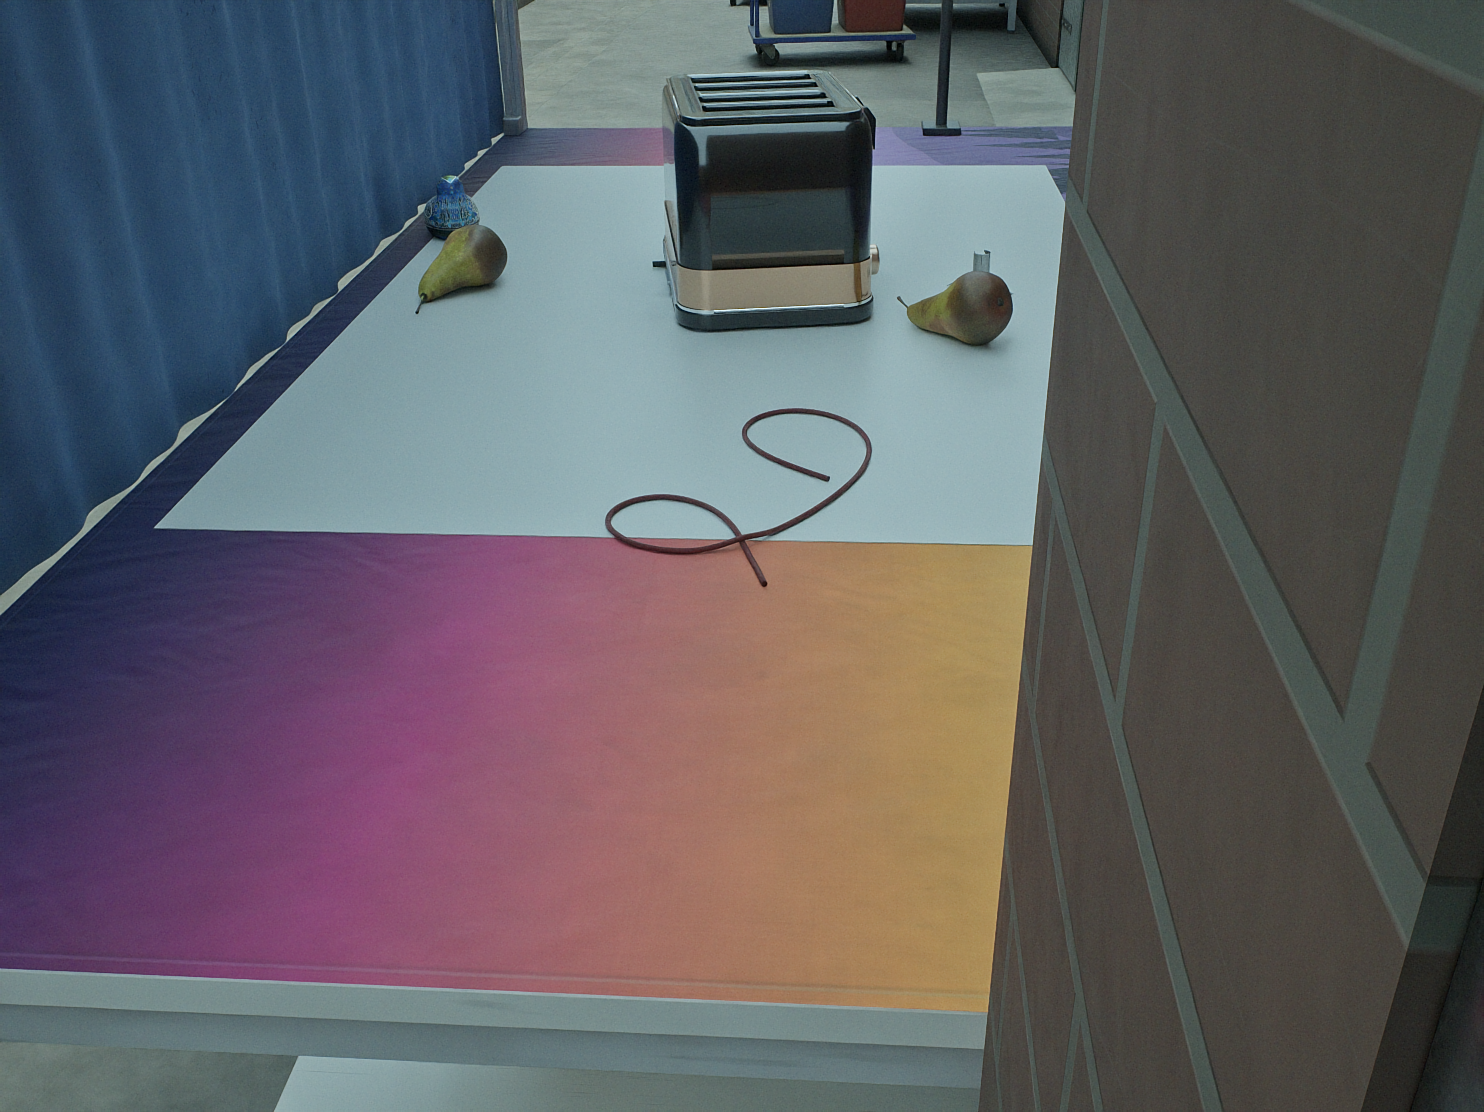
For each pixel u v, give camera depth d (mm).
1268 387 185
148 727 815
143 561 997
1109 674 295
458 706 829
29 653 890
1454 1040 132
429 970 640
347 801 751
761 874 694
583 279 1569
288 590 956
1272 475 182
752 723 808
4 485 955
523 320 1447
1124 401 287
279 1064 1630
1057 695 369
